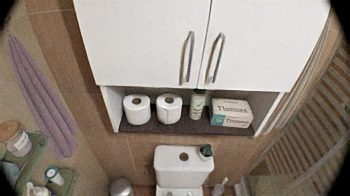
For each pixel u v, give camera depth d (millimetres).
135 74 474
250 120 681
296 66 446
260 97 666
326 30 509
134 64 452
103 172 1366
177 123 722
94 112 875
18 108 522
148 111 693
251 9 351
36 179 596
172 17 369
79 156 971
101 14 363
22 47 479
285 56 426
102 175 1342
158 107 673
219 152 1137
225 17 366
